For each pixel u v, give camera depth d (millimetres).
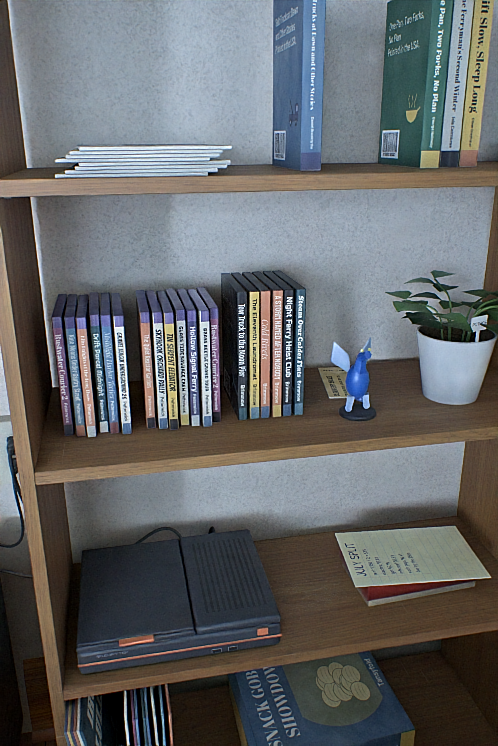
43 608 866
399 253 1153
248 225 1083
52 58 945
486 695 1271
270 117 1033
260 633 973
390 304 1182
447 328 1048
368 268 1151
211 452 850
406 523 1310
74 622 1048
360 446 884
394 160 936
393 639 1013
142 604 997
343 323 1176
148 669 955
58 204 1012
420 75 839
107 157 711
